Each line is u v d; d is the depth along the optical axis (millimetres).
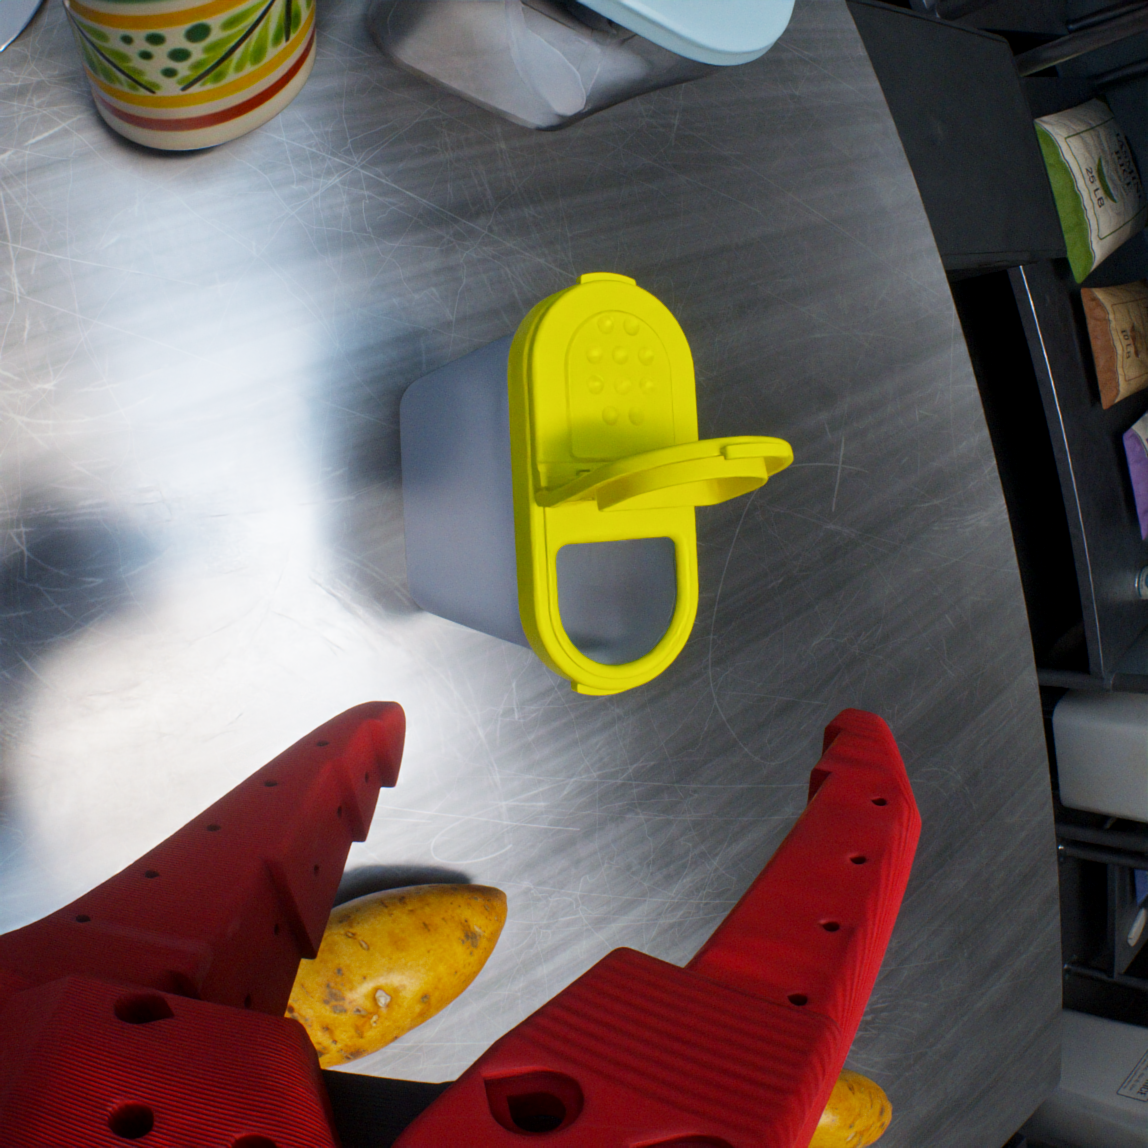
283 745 268
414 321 305
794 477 384
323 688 277
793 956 65
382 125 304
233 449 270
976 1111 448
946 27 1236
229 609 265
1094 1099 1432
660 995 50
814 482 390
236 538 268
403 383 301
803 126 409
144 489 255
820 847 79
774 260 390
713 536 359
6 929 210
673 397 225
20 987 51
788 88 407
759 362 379
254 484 273
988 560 453
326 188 292
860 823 82
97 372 250
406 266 305
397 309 302
